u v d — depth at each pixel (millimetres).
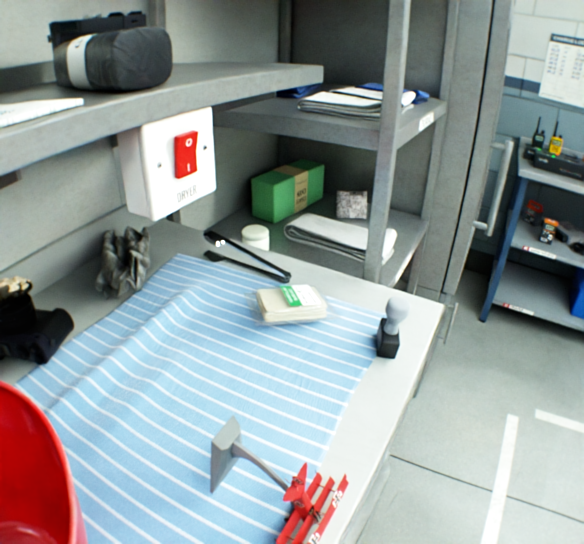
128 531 307
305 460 390
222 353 522
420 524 1132
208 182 389
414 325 582
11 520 283
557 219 2036
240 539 313
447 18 815
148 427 413
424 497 1218
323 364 511
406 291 1246
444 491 1233
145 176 317
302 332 563
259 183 1019
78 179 649
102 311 585
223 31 851
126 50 264
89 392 439
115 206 748
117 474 358
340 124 587
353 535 471
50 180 596
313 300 569
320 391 472
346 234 963
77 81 317
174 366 490
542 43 1649
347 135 589
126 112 269
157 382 463
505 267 2216
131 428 408
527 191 2061
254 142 1118
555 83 1700
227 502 346
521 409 1527
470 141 971
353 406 455
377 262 669
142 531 310
